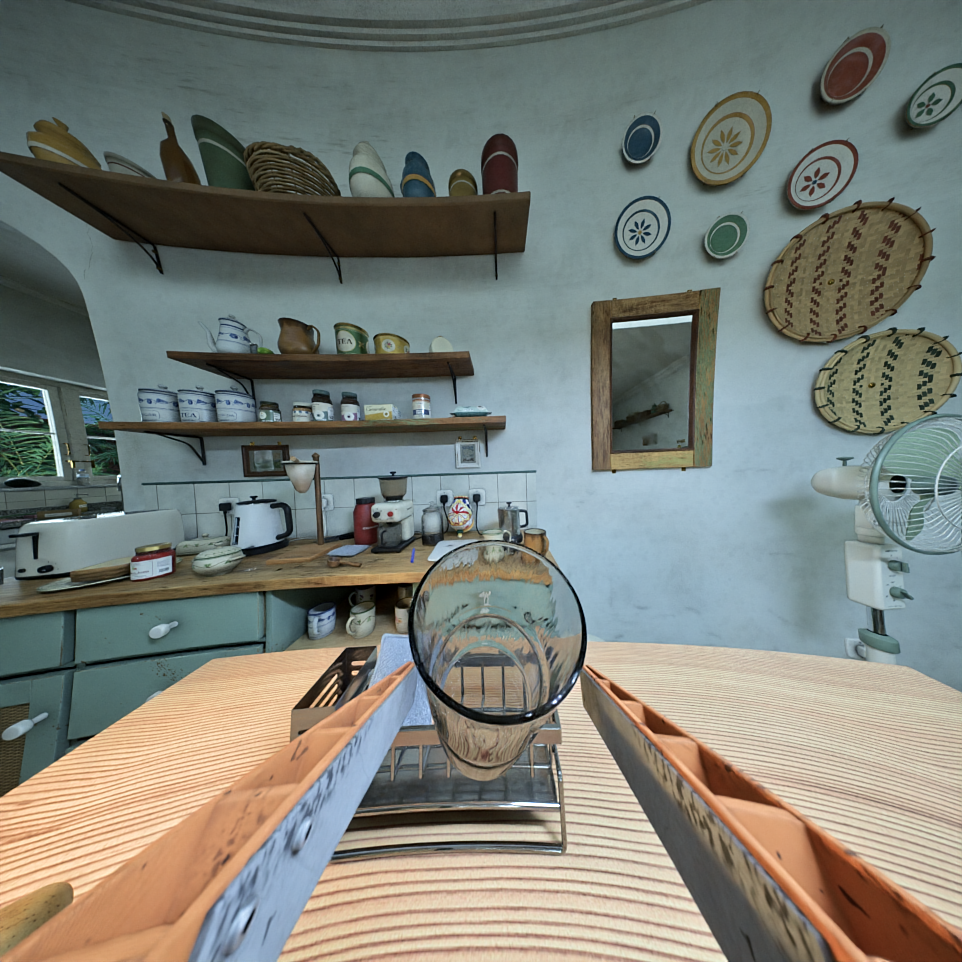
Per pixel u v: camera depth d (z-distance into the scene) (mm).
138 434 1304
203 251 1263
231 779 394
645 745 64
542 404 1254
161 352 1286
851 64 1177
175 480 1309
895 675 554
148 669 828
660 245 1190
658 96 1197
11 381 2923
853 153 1168
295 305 1263
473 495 1237
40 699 832
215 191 1036
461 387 1260
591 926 269
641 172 1207
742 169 1177
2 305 2855
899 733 450
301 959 269
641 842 312
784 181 1199
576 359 1242
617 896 283
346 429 1141
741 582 1268
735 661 552
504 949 261
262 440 1293
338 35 1203
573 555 1281
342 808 60
